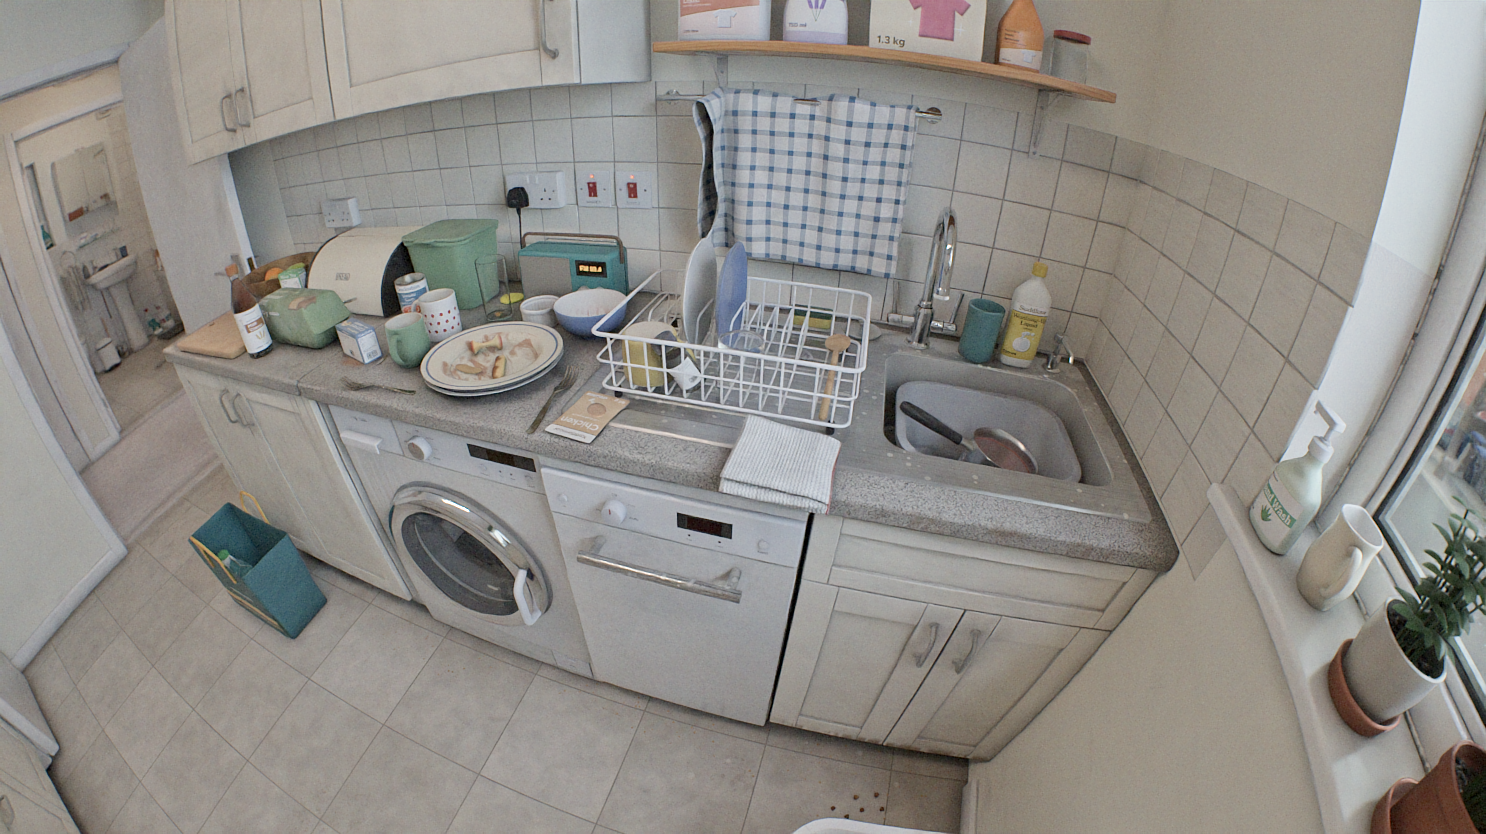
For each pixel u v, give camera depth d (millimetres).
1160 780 471
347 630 1479
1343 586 280
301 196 1424
